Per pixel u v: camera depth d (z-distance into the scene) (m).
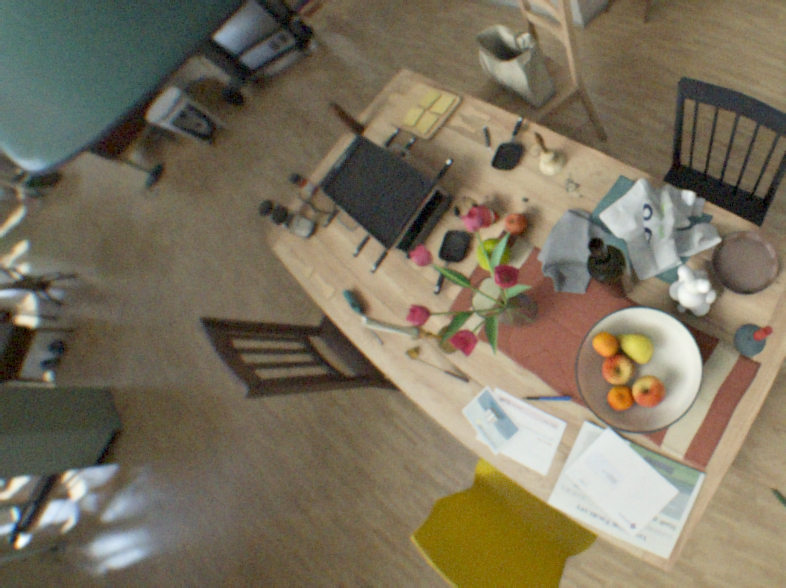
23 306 1.508
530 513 0.968
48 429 0.912
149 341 1.488
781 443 1.059
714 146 1.970
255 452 1.318
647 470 0.783
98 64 0.135
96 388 1.272
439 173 0.996
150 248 1.748
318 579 1.123
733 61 2.206
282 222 0.876
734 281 0.947
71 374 1.346
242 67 2.186
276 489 1.262
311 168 1.970
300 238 0.993
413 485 1.343
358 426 1.422
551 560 0.854
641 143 1.977
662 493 0.764
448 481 1.363
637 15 2.379
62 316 1.503
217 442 1.311
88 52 0.128
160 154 2.108
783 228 1.805
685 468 0.787
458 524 0.794
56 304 1.537
